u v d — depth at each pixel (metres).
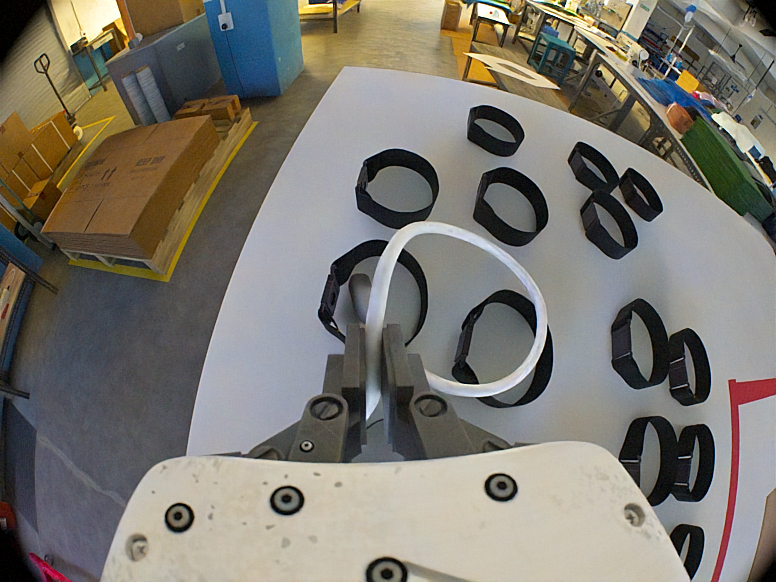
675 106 0.868
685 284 0.233
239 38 1.316
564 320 0.198
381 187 0.233
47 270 1.036
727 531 0.107
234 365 0.164
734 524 0.108
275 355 0.170
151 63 1.071
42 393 0.746
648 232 0.256
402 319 0.187
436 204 0.230
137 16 0.869
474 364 0.179
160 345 0.998
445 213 0.227
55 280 1.022
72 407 0.781
